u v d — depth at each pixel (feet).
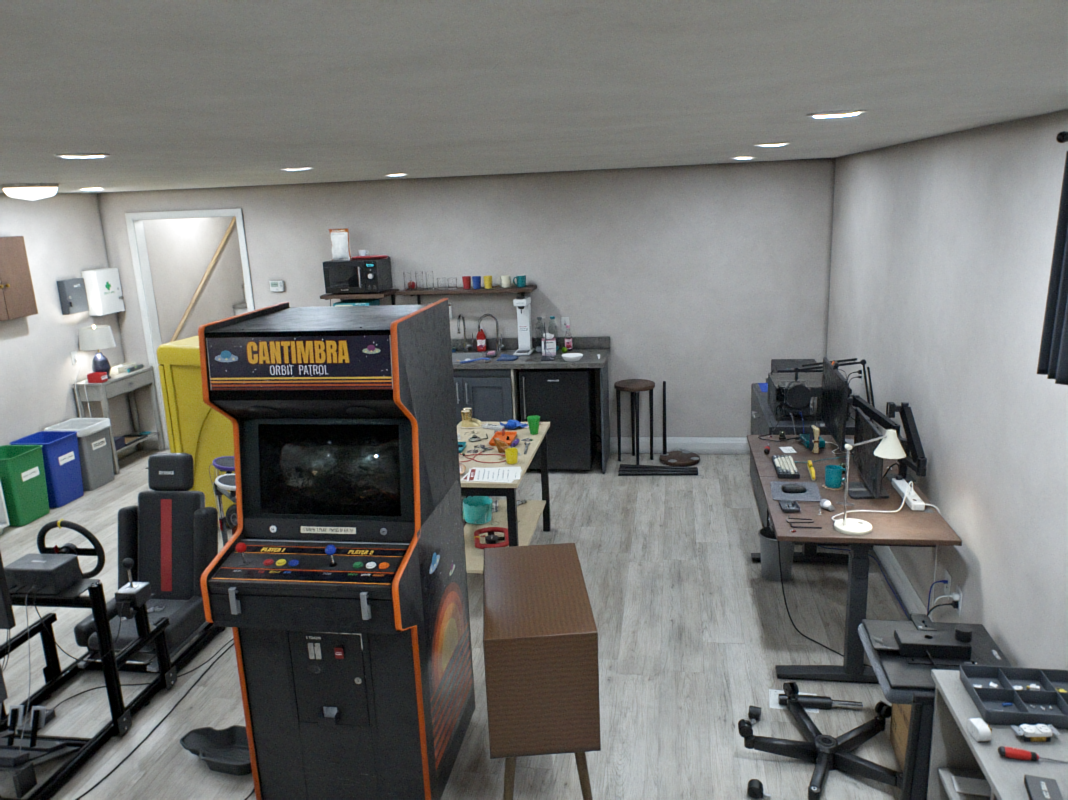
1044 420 9.081
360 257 22.324
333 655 9.332
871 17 3.308
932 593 13.002
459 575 10.870
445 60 3.863
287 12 2.788
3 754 10.523
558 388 21.285
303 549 9.232
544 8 2.885
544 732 8.910
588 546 17.303
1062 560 8.675
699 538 17.466
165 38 3.129
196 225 27.340
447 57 3.784
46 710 12.200
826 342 21.860
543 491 17.950
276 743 9.771
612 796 10.115
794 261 21.485
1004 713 7.378
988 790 8.088
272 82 4.322
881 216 16.146
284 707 9.627
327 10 2.782
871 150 16.971
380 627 8.625
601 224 22.024
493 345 23.259
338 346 8.554
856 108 7.314
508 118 6.793
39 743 11.186
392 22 3.006
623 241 22.042
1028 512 9.493
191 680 13.013
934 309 12.875
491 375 21.551
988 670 8.073
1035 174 9.312
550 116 6.777
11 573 11.297
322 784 9.812
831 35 3.664
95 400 23.024
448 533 10.341
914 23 3.478
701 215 21.567
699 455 22.926
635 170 21.550
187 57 3.531
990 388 10.613
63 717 12.214
